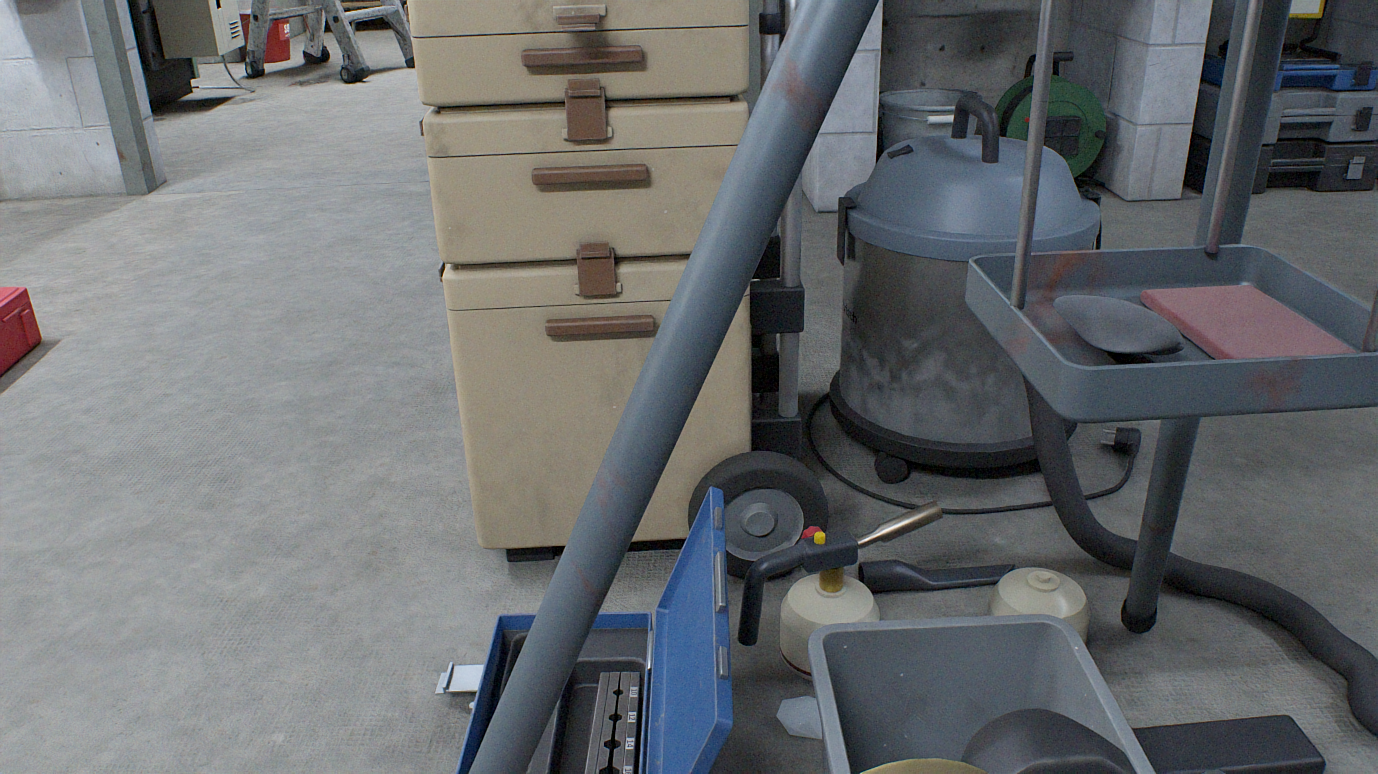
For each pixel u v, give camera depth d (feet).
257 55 16.306
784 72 1.497
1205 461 5.020
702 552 3.526
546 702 1.946
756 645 3.891
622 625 3.799
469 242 3.693
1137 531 4.500
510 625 3.799
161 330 6.847
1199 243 2.516
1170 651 3.794
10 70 9.466
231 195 9.913
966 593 4.142
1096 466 5.005
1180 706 3.539
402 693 3.692
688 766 2.812
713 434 4.093
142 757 3.423
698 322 1.636
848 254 4.833
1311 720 3.454
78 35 9.386
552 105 3.553
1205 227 2.471
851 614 3.636
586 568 1.819
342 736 3.505
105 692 3.710
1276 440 5.188
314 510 4.802
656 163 3.621
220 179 10.478
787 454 4.542
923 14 9.866
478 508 4.168
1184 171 8.954
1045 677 3.102
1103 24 9.270
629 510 1.774
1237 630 3.887
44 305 7.336
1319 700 3.538
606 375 3.952
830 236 8.310
